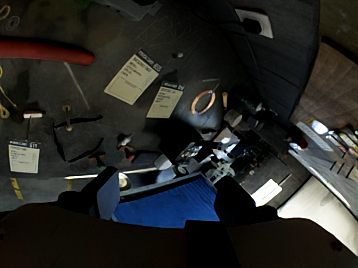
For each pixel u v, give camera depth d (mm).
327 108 305
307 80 315
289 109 725
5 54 84
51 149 316
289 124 1024
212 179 4671
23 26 89
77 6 141
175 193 2435
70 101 282
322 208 3207
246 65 593
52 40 161
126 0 163
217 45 439
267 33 245
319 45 157
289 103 636
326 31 111
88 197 56
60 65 210
